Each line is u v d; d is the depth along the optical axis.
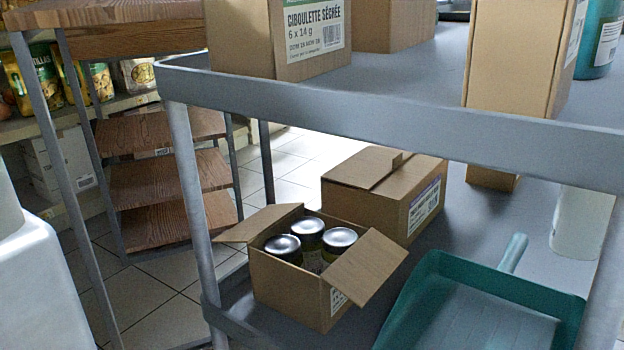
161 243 1.756
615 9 0.433
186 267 1.692
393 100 0.339
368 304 0.679
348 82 0.497
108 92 2.041
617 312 0.308
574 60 0.369
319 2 0.502
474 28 0.340
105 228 1.976
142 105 2.222
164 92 0.514
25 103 1.839
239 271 0.738
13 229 0.079
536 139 0.287
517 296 0.649
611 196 0.691
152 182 1.805
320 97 0.380
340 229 0.697
